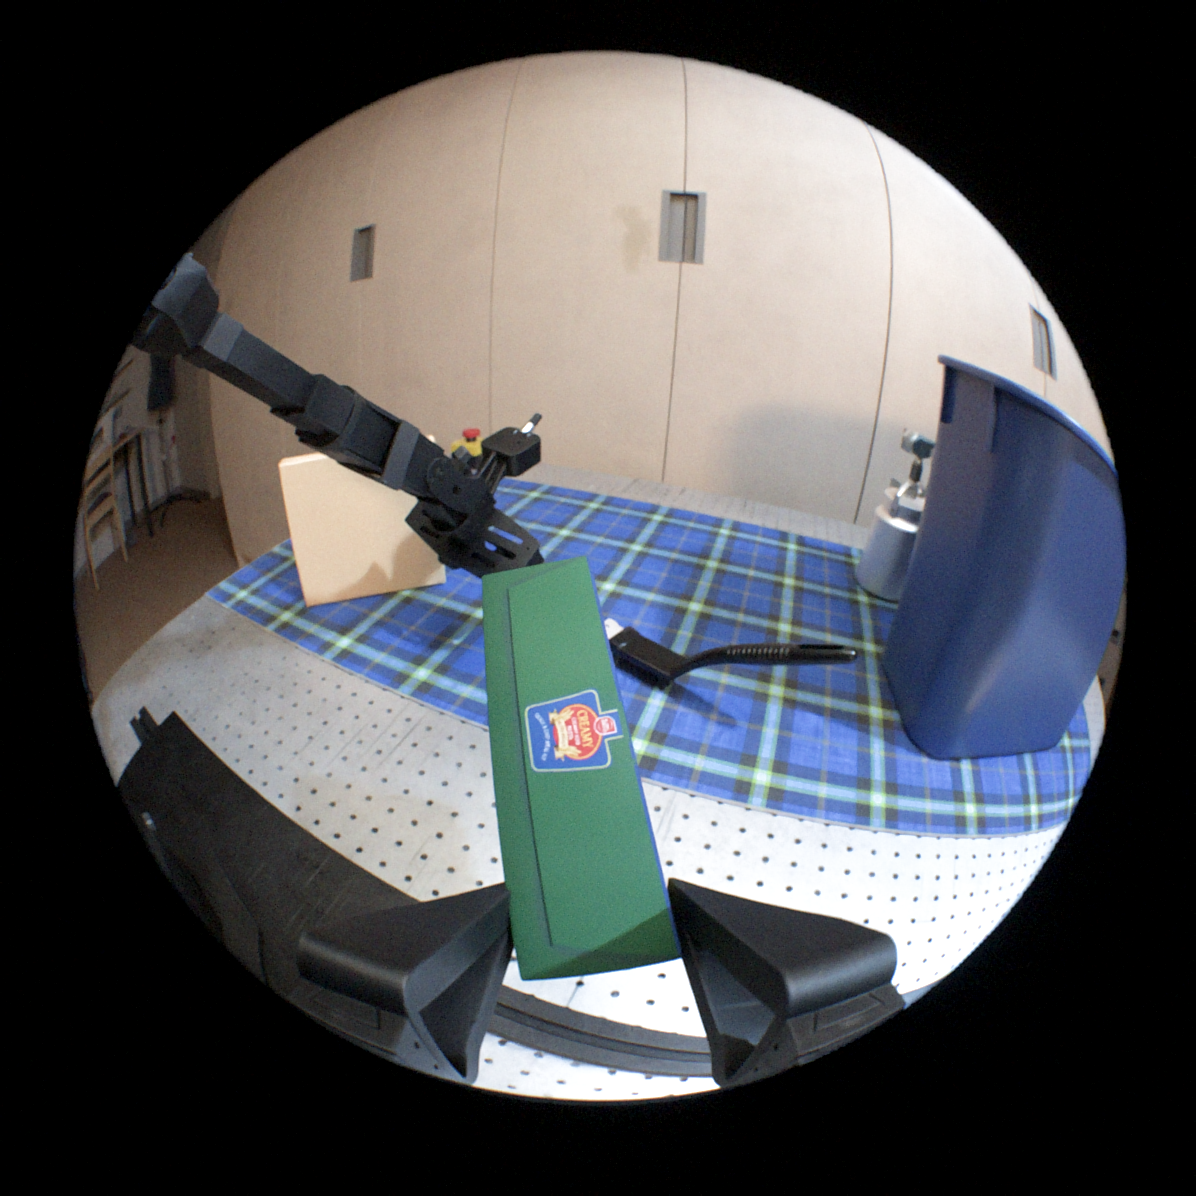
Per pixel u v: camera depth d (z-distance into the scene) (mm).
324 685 507
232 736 417
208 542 2261
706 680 557
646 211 902
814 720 503
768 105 636
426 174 972
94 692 1073
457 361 1220
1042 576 309
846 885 330
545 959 93
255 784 374
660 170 839
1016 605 333
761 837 382
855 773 437
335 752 430
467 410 1277
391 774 419
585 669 147
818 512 1095
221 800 301
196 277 124
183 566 2026
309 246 1171
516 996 225
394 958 54
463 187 975
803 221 801
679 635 627
